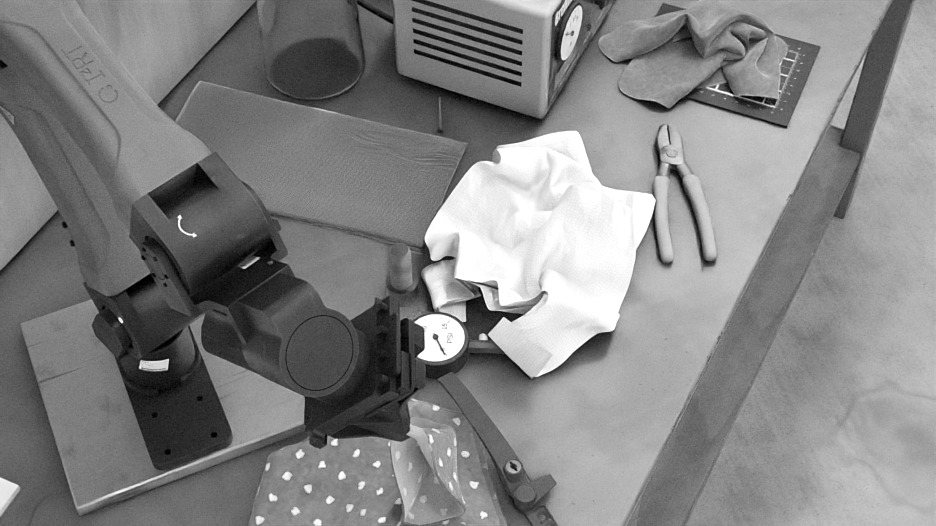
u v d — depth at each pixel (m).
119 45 1.329
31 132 0.998
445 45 1.382
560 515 1.129
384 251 1.308
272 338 0.850
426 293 1.276
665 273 1.288
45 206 1.316
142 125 0.887
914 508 2.137
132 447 1.155
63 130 1.007
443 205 1.314
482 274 1.250
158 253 0.869
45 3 0.902
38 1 0.901
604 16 1.495
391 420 1.027
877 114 2.315
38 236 1.323
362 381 0.954
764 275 2.208
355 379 0.952
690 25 1.437
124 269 1.057
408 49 1.410
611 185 1.359
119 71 0.900
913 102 2.702
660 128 1.389
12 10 0.894
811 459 2.194
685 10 1.515
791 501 2.146
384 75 1.461
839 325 2.361
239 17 1.511
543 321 1.187
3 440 1.178
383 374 0.948
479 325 1.252
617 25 1.508
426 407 1.181
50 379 1.199
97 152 0.890
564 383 1.211
